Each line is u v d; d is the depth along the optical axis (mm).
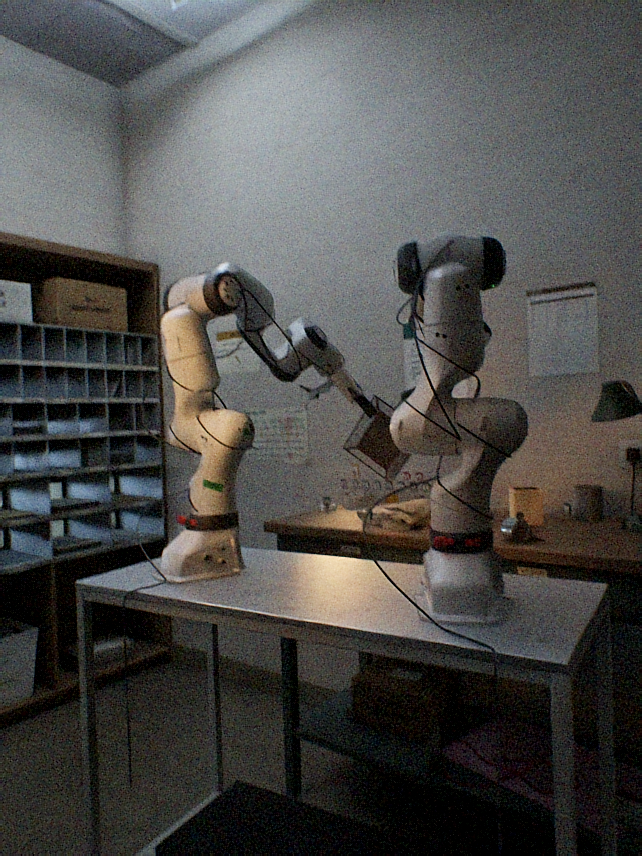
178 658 3178
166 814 1952
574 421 1949
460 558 1115
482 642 955
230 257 2861
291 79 2605
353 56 2412
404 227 2298
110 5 2673
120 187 3337
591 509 1797
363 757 1843
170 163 3099
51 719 2615
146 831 1874
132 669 3048
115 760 2277
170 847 1433
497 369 2097
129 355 3059
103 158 3258
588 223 1905
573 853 882
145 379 3226
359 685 2014
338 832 1464
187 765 2227
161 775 2169
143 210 3244
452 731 1960
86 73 3182
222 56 2851
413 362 2290
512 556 1509
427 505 1853
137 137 3255
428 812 1916
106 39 2908
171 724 2534
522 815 1550
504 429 1115
